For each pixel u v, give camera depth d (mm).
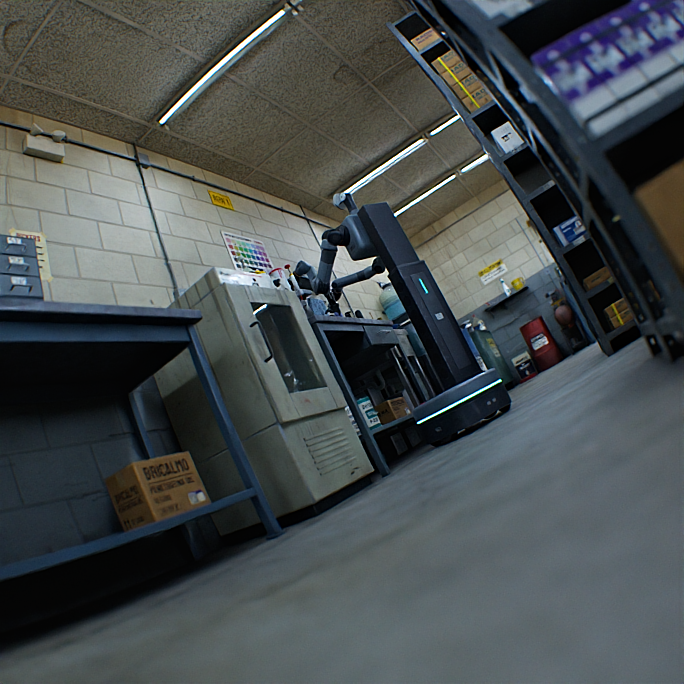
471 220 6818
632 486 399
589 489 478
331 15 2688
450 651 276
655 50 667
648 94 687
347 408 2539
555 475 634
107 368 1824
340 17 2735
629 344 2073
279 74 3058
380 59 3317
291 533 1552
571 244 2233
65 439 1664
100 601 1323
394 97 3870
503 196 6588
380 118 4091
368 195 5428
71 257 2131
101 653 572
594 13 872
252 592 775
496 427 1933
